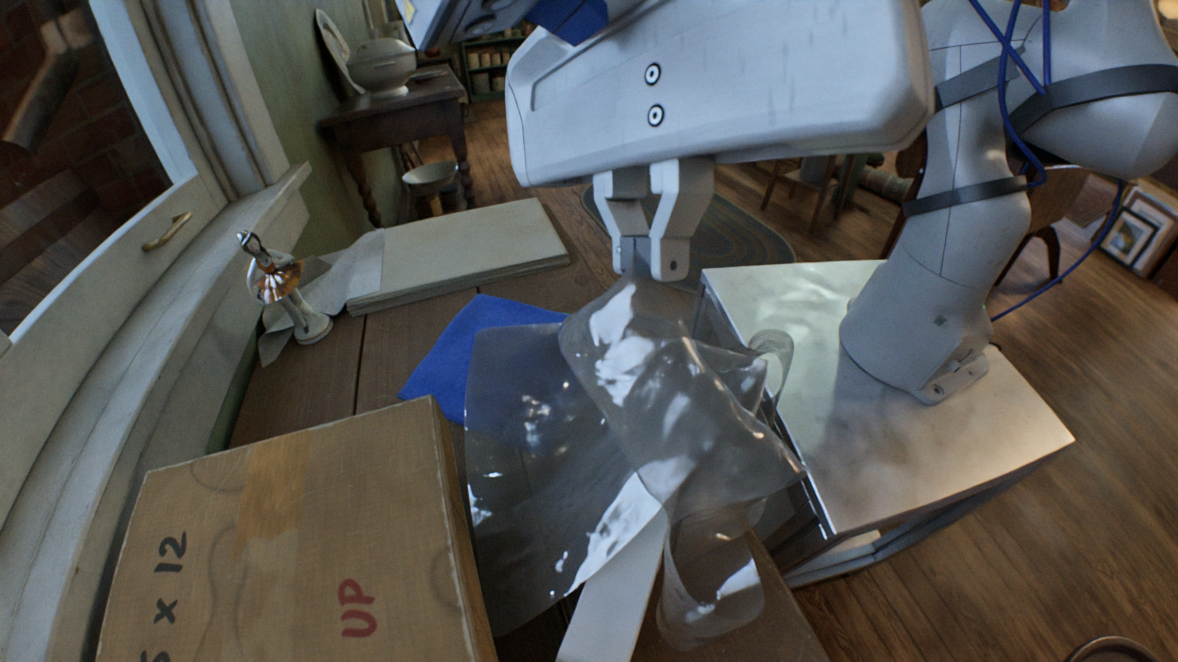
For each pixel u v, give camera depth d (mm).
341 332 438
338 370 390
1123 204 1436
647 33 115
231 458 192
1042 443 279
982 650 480
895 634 561
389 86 894
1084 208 2236
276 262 364
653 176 136
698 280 1483
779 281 517
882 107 64
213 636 118
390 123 895
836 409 353
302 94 742
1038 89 155
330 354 410
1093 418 800
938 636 532
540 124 183
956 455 293
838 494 288
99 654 97
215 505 168
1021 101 177
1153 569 410
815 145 89
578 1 106
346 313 465
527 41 160
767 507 593
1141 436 690
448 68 1438
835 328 440
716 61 94
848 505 279
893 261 344
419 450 198
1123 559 472
